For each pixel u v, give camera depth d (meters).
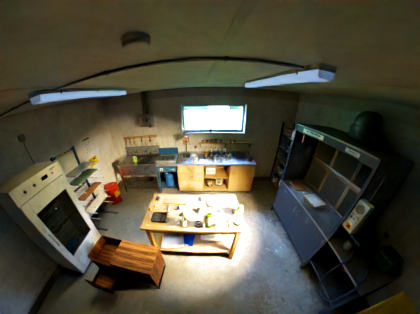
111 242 1.987
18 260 1.196
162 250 2.141
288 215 2.335
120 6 0.206
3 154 1.120
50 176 1.462
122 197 3.499
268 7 0.213
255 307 1.473
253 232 2.575
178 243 2.204
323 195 1.999
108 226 2.855
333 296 1.127
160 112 3.267
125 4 0.203
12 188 1.001
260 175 4.008
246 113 3.123
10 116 1.149
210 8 0.247
